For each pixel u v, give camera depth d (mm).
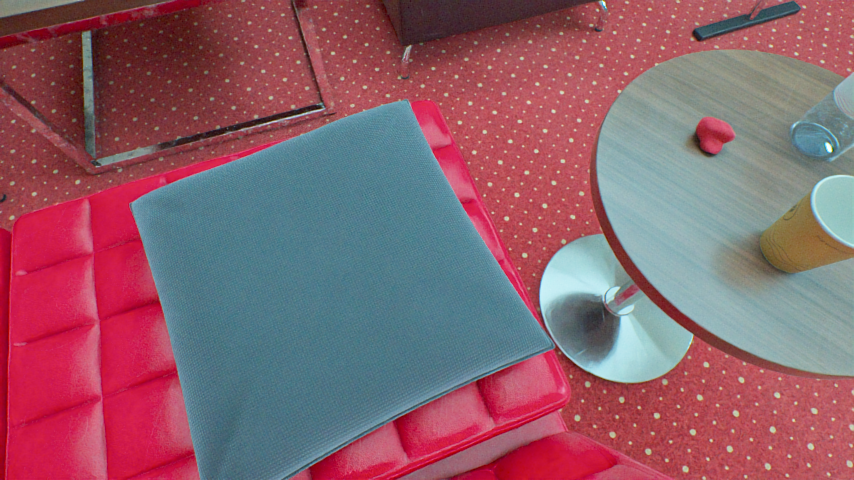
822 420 916
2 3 773
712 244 507
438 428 512
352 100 1250
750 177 544
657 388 940
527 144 1192
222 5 1403
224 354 431
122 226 617
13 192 1125
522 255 1062
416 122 592
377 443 506
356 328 440
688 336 973
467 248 487
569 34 1359
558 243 1075
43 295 575
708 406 926
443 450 509
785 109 587
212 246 475
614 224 517
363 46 1334
